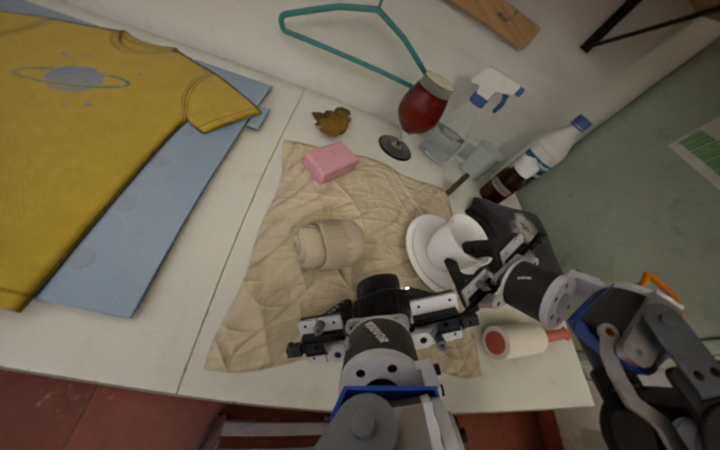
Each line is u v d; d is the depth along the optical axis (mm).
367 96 553
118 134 286
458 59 462
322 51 475
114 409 648
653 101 434
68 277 195
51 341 174
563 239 554
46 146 241
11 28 306
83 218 222
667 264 363
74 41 340
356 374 137
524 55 438
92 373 175
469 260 324
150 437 648
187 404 728
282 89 504
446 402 277
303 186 378
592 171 525
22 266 182
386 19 376
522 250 277
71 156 247
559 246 559
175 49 428
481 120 571
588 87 468
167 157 302
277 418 804
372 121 567
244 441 732
